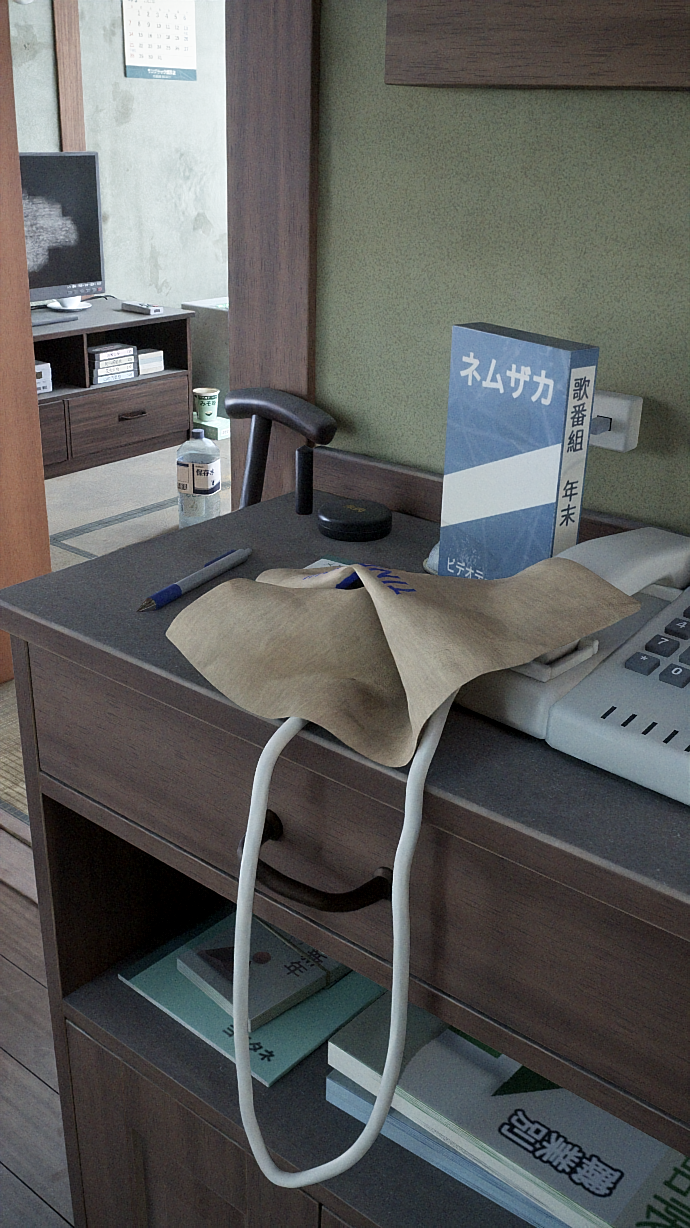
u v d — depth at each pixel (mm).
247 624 645
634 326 835
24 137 3700
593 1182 730
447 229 909
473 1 762
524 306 887
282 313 1028
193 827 746
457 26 775
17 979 1527
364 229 959
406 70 810
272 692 657
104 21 3814
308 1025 912
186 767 731
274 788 682
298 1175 719
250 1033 903
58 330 3476
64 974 933
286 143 968
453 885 611
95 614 774
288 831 685
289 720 630
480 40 768
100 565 858
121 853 949
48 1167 1253
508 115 847
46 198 3513
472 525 786
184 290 4430
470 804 572
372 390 1005
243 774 696
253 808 626
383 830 633
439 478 952
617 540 704
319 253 997
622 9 702
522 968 598
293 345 1031
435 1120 786
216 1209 893
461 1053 832
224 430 4106
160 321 3764
